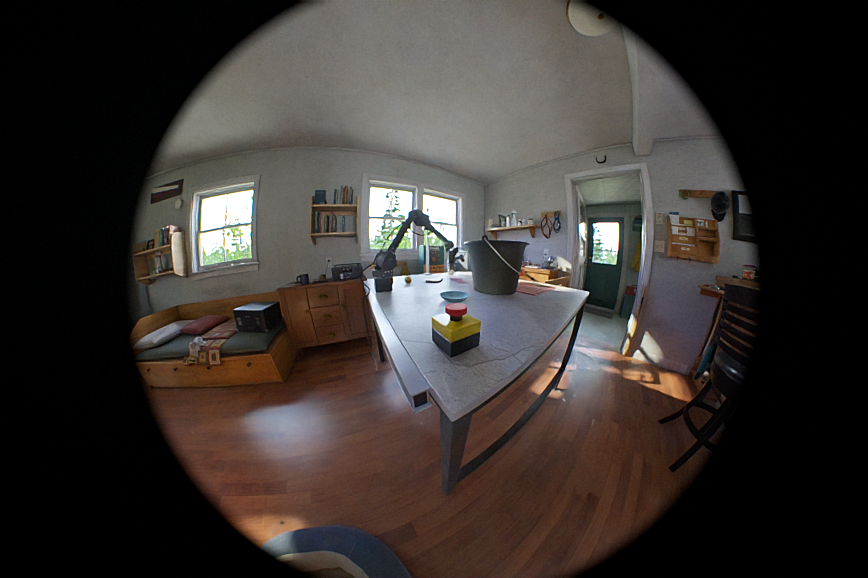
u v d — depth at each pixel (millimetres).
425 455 502
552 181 1465
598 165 928
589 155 966
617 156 713
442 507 257
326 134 901
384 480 351
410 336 308
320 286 1126
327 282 1168
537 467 369
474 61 386
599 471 219
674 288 511
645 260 753
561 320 355
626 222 1651
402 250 1954
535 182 1668
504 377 186
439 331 260
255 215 838
